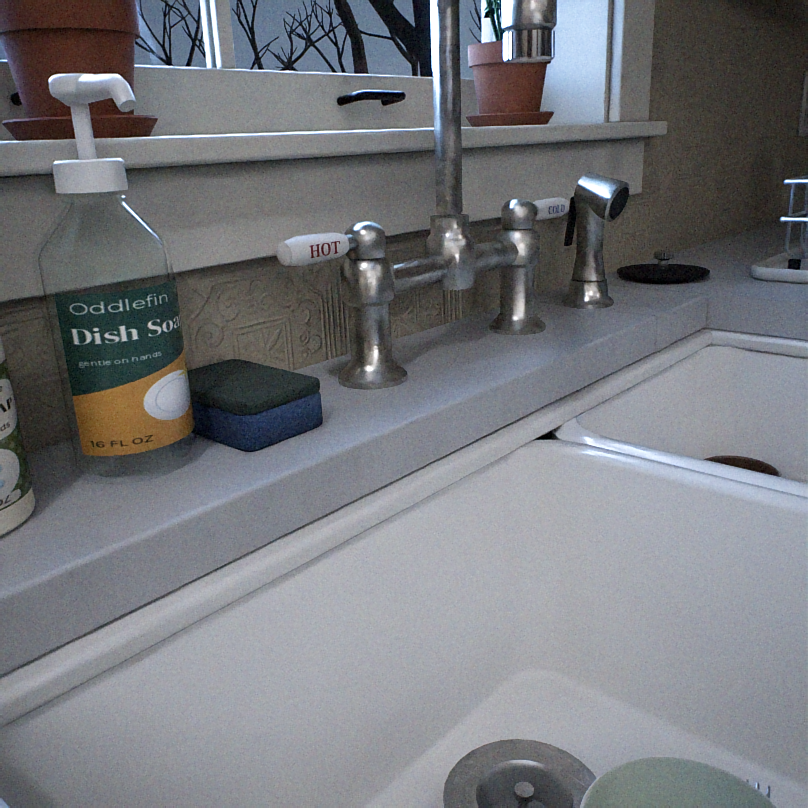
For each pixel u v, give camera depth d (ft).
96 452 1.419
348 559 1.594
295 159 1.960
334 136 1.949
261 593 1.436
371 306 1.908
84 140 1.347
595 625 2.079
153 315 1.388
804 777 1.795
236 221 1.862
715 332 2.859
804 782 1.799
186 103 2.173
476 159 2.493
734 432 2.909
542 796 1.897
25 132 1.582
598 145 3.037
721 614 1.826
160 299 1.397
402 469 1.723
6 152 1.392
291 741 1.566
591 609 2.074
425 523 1.768
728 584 1.794
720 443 2.949
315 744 1.623
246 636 1.423
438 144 2.050
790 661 1.744
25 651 1.146
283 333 2.089
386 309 1.936
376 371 1.951
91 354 1.358
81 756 1.211
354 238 1.861
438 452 1.810
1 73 1.812
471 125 2.818
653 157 3.500
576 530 2.038
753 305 2.776
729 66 3.934
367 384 1.935
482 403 1.908
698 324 2.846
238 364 1.811
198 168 1.760
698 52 3.644
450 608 1.908
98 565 1.209
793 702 1.765
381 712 1.775
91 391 1.380
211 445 1.621
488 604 2.039
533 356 2.165
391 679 1.780
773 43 4.317
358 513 1.592
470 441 1.900
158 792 1.337
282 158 1.850
